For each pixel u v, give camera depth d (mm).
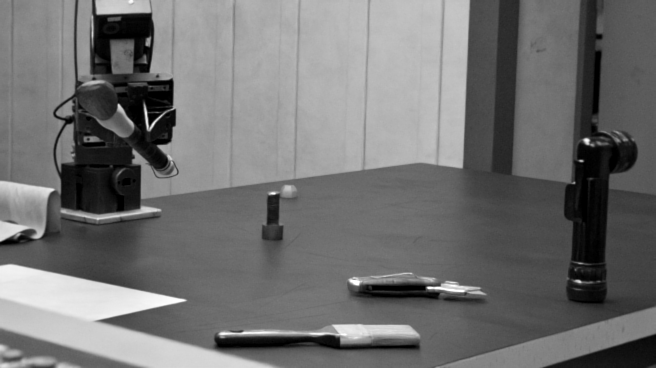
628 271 2299
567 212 2116
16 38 4561
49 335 853
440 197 2885
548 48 3702
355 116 3800
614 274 2276
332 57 3846
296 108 3924
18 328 866
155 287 2110
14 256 2276
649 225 2669
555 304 2081
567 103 3778
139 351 827
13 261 2243
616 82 3780
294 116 3922
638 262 2364
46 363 685
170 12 4155
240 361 814
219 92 4069
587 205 2082
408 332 1857
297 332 1841
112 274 2179
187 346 839
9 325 872
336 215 2675
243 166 4054
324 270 2245
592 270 2090
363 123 3791
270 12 3957
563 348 1946
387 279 2095
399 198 2861
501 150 3571
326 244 2429
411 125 3715
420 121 3682
